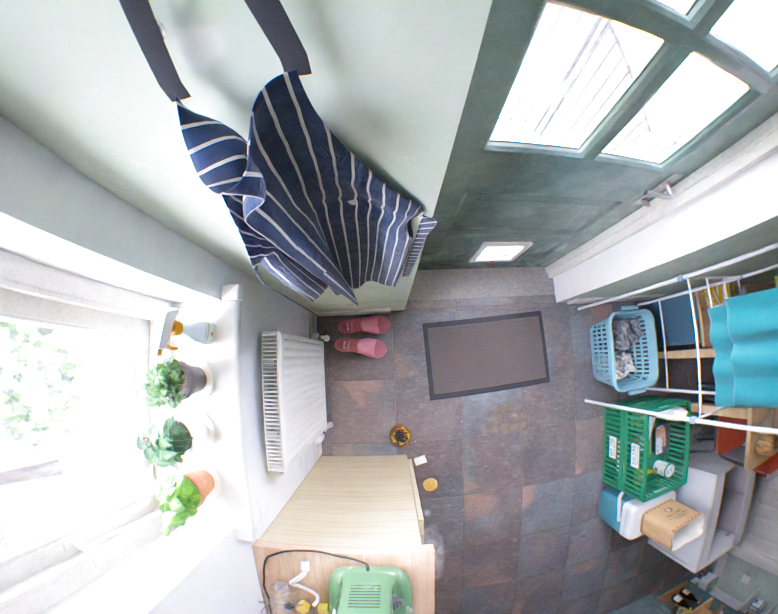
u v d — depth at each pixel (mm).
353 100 261
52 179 231
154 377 478
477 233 1182
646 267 932
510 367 1599
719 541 967
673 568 1258
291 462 843
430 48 202
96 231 317
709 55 262
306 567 608
